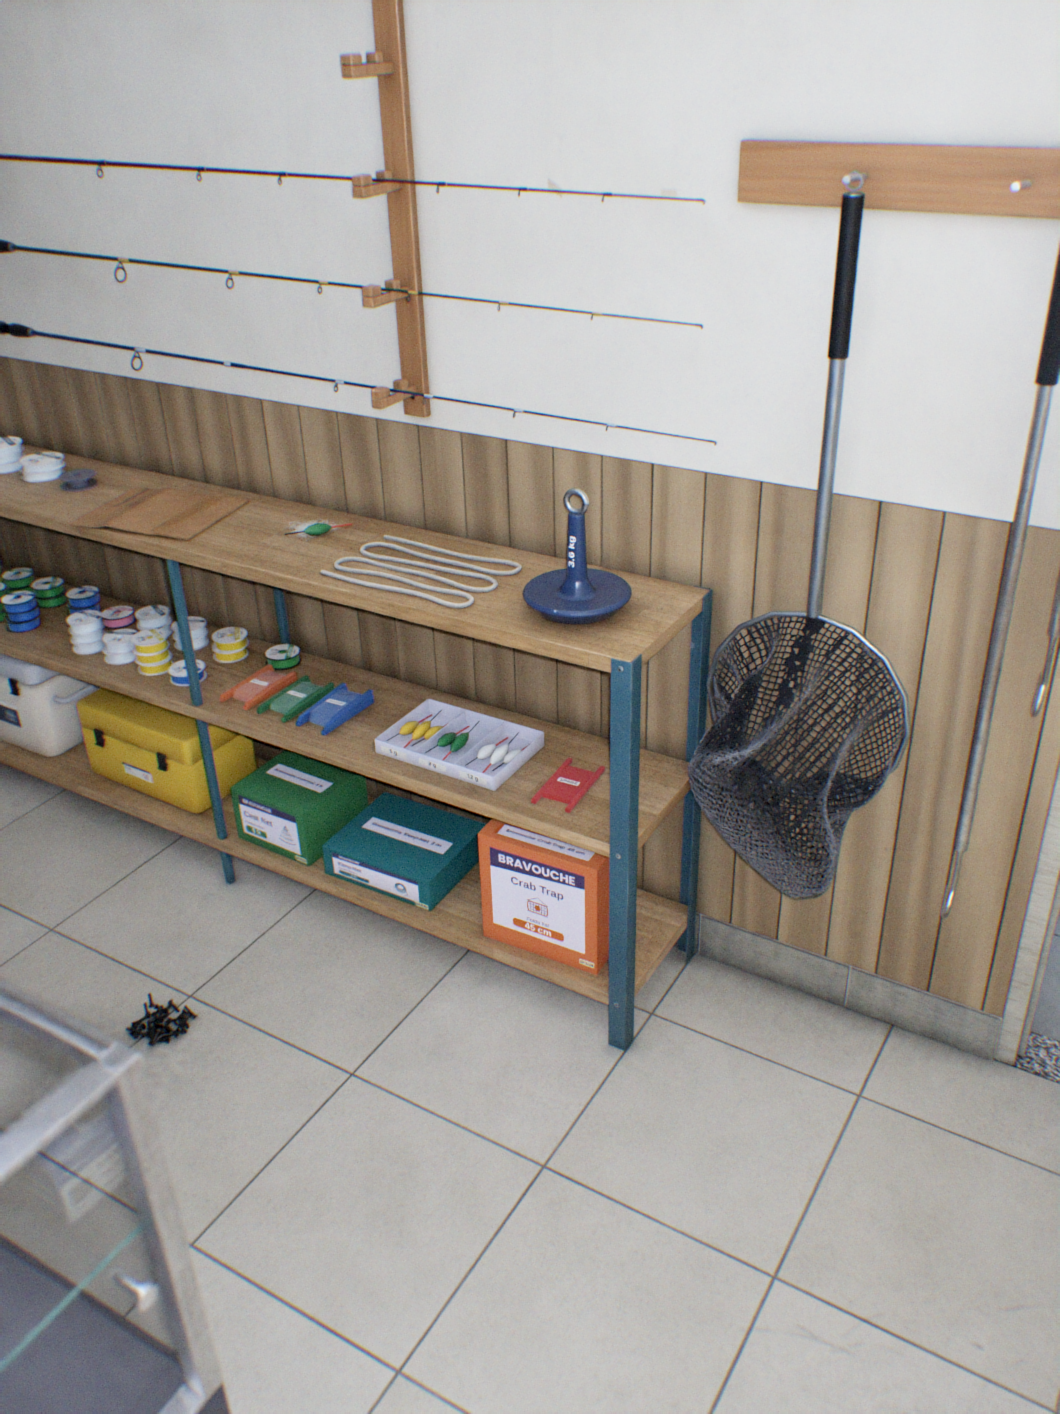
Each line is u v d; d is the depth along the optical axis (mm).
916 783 2008
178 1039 2269
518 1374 1697
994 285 1617
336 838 2486
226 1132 2078
